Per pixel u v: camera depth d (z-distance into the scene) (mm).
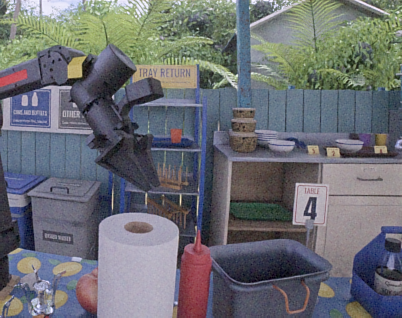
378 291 487
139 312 382
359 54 6472
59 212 1745
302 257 509
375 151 1483
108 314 402
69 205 1729
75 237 1726
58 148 2370
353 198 1394
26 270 687
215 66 6631
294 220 569
